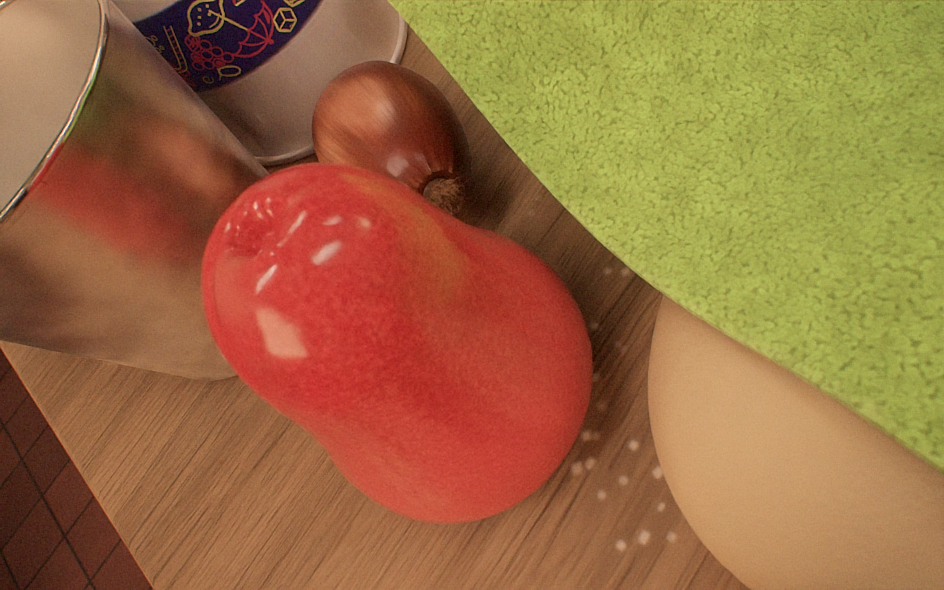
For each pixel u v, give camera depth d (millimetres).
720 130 125
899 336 91
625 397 157
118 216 143
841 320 96
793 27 128
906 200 99
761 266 108
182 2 189
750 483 102
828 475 95
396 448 116
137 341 174
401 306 100
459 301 110
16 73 186
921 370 88
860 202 104
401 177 168
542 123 134
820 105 119
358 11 224
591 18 129
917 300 92
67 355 253
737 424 105
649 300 164
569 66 131
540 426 128
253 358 99
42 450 1626
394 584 162
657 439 119
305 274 94
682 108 128
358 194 102
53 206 131
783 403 100
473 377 115
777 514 100
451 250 111
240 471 196
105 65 137
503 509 136
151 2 188
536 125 134
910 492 88
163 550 196
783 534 99
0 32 178
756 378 104
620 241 125
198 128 164
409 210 107
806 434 97
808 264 103
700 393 111
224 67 208
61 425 238
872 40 123
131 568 1359
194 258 164
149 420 220
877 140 109
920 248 94
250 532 185
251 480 193
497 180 200
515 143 135
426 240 106
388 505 137
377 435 113
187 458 206
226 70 209
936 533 86
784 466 99
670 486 117
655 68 129
